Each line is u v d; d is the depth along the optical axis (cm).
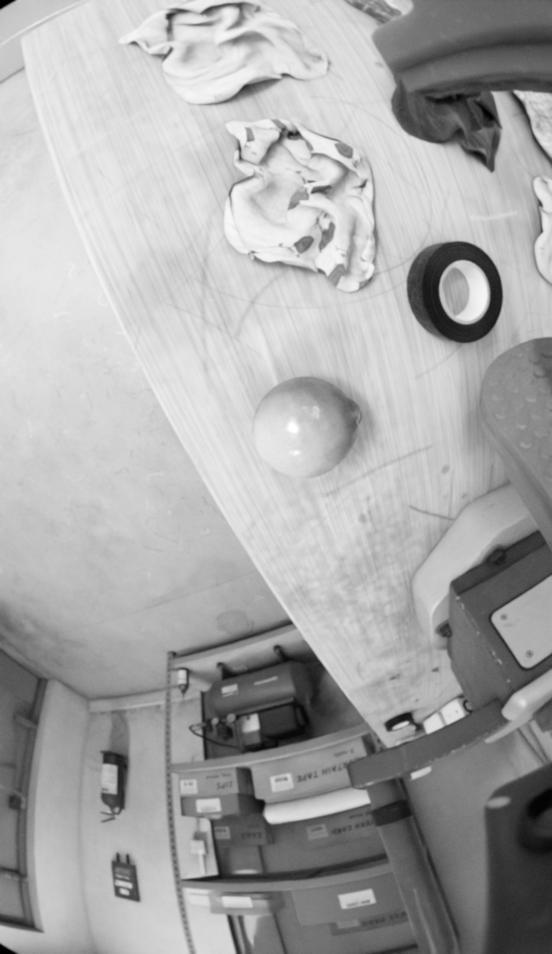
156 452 110.0
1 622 138.8
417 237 16.6
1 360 81.1
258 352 18.9
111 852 87.8
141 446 107.9
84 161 10.7
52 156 9.7
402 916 40.4
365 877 52.8
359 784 17.4
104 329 86.5
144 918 46.4
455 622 25.6
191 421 20.3
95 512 116.6
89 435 101.9
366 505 26.1
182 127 11.0
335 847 87.1
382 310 18.8
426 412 22.9
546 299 19.6
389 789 16.8
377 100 11.1
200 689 177.5
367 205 14.6
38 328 80.3
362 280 17.5
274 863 84.3
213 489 22.9
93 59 5.7
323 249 16.0
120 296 15.7
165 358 18.0
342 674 40.7
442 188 14.8
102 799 111.5
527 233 16.6
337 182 13.5
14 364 83.3
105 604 141.7
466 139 12.1
